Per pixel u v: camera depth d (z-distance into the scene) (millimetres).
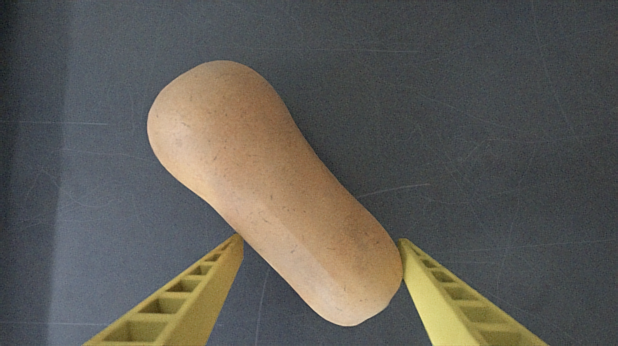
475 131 171
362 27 172
